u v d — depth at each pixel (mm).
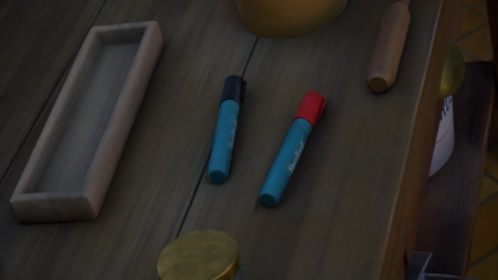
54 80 1272
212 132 1147
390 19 1181
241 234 1030
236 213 1052
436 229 2004
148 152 1144
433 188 2081
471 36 2750
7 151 1193
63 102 1187
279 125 1133
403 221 1043
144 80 1217
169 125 1169
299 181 1067
